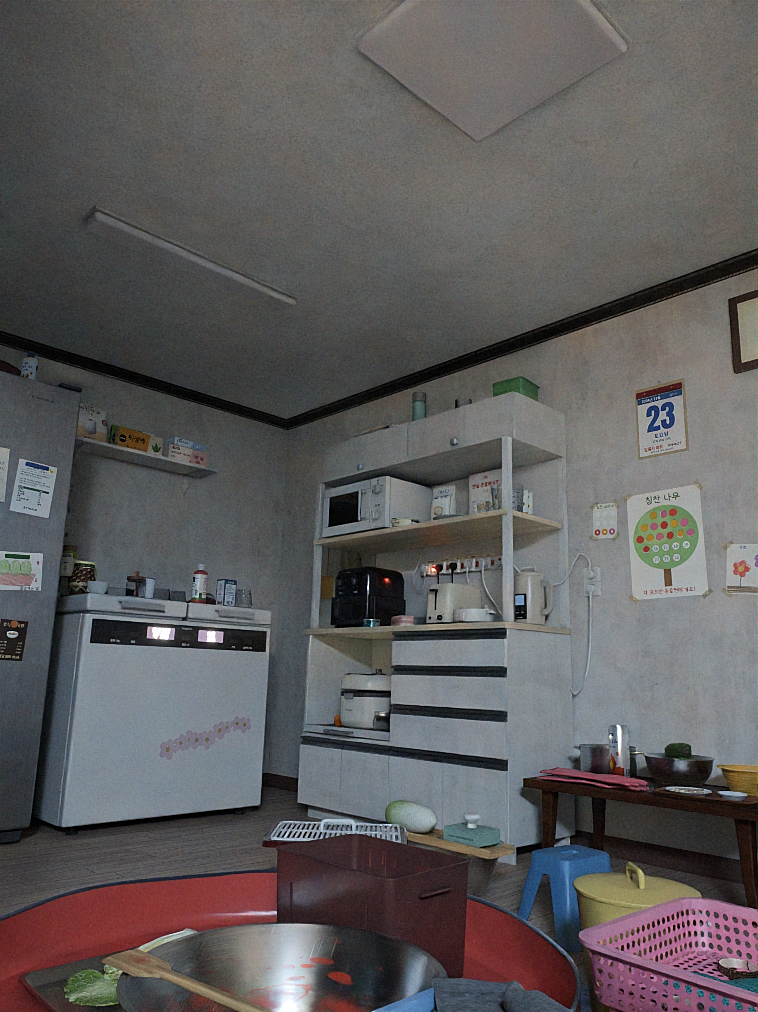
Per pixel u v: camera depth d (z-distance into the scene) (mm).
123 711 3158
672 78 2044
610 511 3138
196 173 2489
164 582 4177
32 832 3030
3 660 2834
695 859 2665
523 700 2871
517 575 3174
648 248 2844
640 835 2821
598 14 1814
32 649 2911
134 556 4076
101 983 1527
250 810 3652
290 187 2547
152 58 2026
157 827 3195
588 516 3210
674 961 1251
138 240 2804
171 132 2303
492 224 2722
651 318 3154
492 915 1784
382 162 2410
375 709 3397
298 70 2053
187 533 4317
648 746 2856
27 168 2488
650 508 3013
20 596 2907
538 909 2199
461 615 3061
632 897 1401
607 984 1059
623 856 2852
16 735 2830
